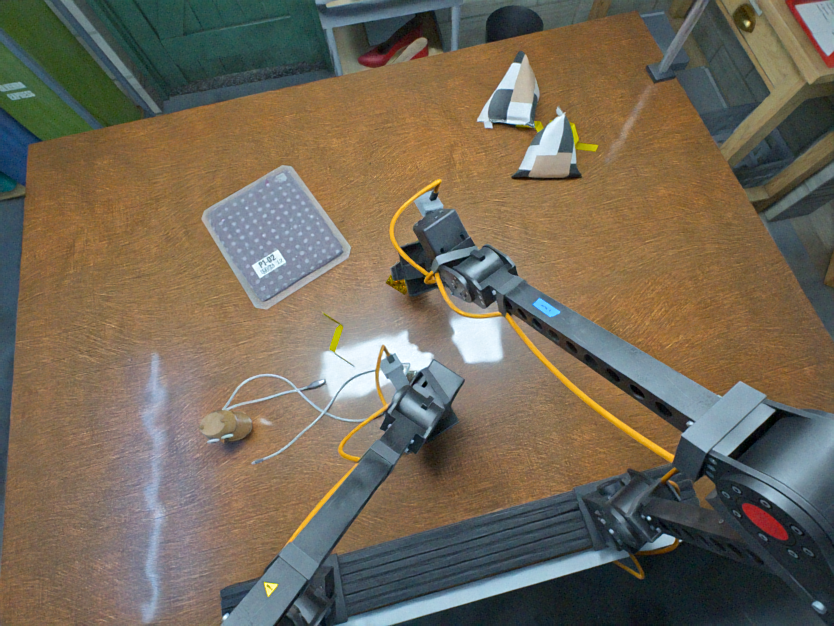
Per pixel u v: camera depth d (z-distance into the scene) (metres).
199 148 1.116
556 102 1.126
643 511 0.583
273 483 0.844
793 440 0.289
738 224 0.993
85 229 1.048
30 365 0.939
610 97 1.126
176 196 1.070
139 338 0.951
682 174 1.042
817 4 1.102
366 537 0.807
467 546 0.770
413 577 0.757
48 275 1.010
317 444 0.865
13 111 1.639
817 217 1.905
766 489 0.274
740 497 0.296
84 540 0.822
